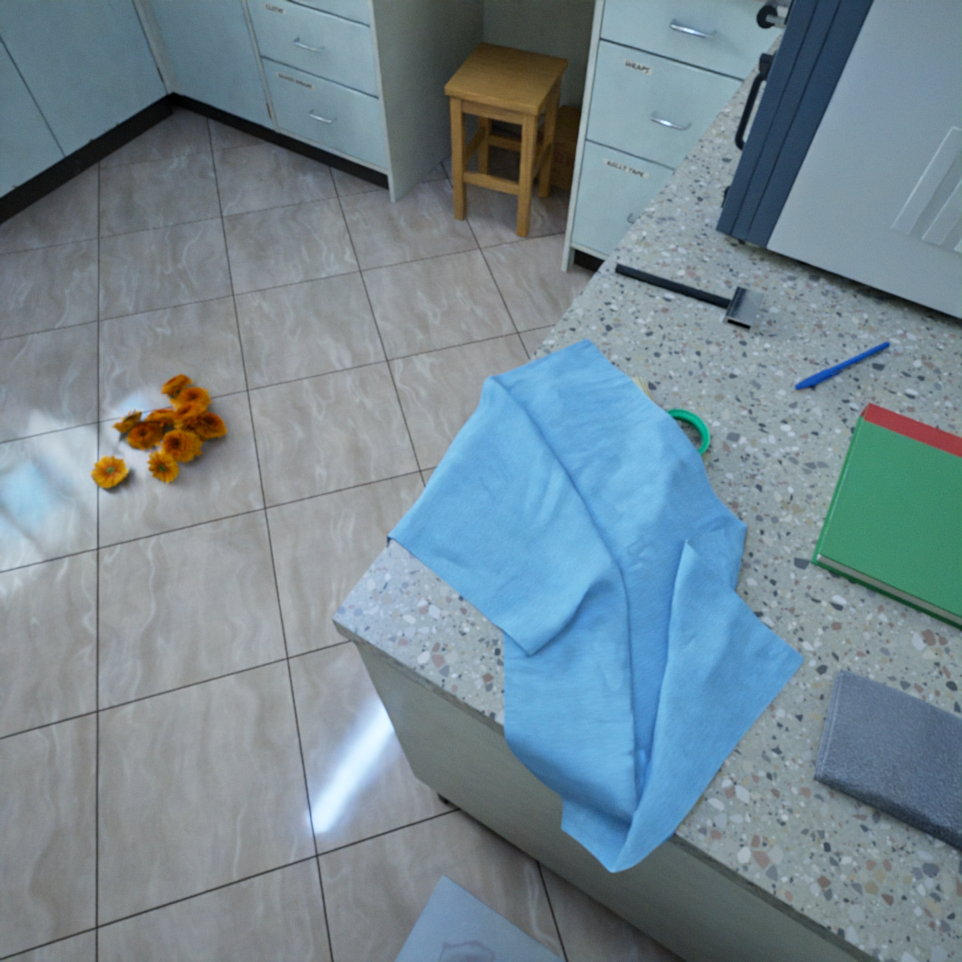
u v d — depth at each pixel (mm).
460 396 1931
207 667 1509
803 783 556
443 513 687
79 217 2340
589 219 2017
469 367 1990
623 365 798
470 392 1939
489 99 1951
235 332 2056
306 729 1440
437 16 2138
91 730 1435
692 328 832
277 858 1312
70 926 1250
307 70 2169
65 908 1265
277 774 1392
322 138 2355
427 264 2228
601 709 579
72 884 1285
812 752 569
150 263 2218
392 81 2091
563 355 804
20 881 1287
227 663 1514
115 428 1819
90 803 1360
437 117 2386
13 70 2097
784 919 552
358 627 624
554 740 568
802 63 710
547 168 2325
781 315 845
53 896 1275
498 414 750
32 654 1521
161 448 1825
